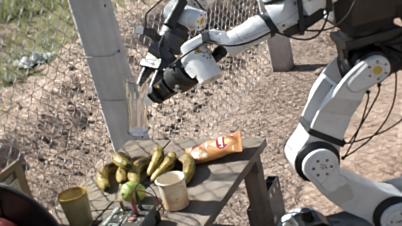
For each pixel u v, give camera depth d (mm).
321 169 2300
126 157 2437
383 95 4118
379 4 2135
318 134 2309
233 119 4216
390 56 2243
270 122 4075
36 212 1591
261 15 1916
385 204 2432
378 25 2184
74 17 2843
